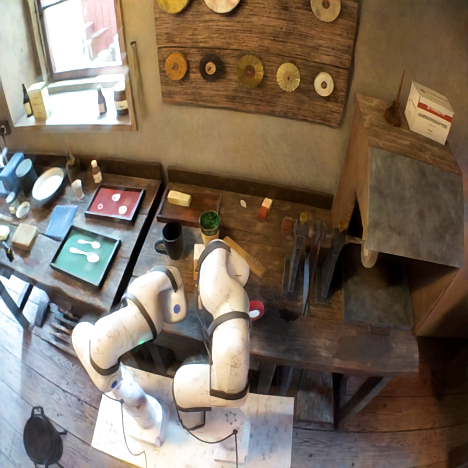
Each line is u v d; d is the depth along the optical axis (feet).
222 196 4.378
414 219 2.340
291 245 3.872
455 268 2.292
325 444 4.815
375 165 2.449
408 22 2.434
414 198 2.366
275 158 4.025
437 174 2.367
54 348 5.747
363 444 4.722
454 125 2.943
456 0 2.003
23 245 3.675
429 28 2.368
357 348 3.032
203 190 4.450
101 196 4.345
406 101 3.020
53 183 4.445
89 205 4.167
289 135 3.760
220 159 4.227
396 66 2.805
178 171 4.384
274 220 4.118
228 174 4.363
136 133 4.214
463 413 4.630
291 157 3.958
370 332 3.135
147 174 4.540
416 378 5.376
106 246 3.788
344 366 2.935
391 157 2.442
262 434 3.107
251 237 3.945
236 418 2.391
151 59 3.440
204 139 4.071
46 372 5.380
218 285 2.083
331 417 4.411
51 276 3.513
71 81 5.035
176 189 4.325
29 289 6.015
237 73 3.256
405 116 2.852
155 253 3.781
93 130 4.310
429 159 2.400
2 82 3.860
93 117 4.298
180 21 3.009
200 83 3.479
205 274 2.183
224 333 1.893
